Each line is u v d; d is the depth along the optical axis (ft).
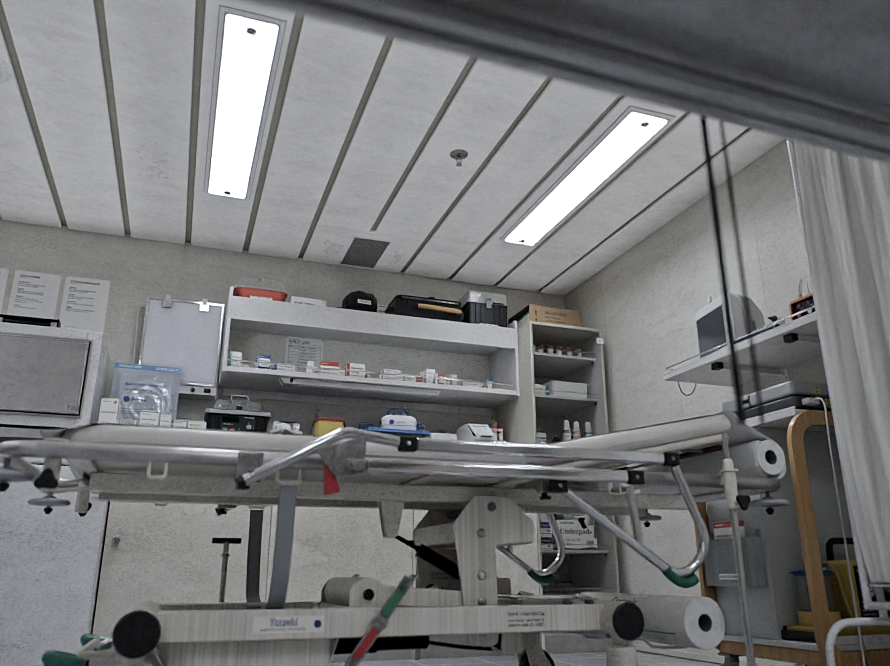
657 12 2.250
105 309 12.535
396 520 6.102
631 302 13.356
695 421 6.658
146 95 9.176
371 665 10.251
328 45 8.320
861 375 6.549
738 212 10.893
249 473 4.920
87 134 9.983
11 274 12.194
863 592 6.168
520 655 7.393
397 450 5.597
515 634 6.385
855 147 2.726
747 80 2.487
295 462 5.072
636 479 5.801
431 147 10.314
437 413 14.060
